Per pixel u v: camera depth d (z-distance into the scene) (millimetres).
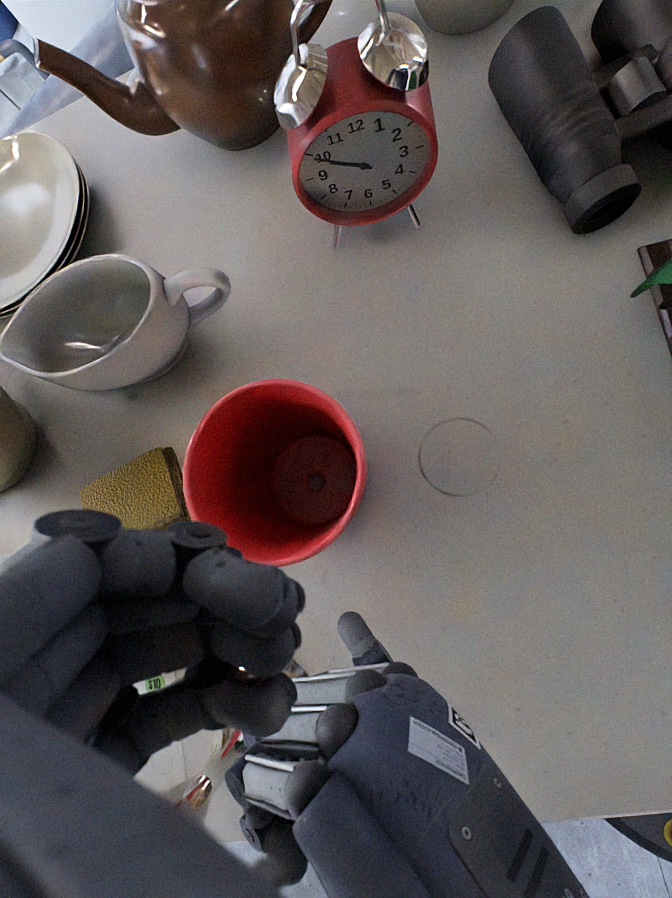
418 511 280
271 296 330
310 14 311
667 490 245
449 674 263
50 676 61
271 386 215
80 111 415
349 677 151
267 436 275
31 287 356
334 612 286
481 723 254
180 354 340
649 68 232
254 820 131
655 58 238
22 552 57
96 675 80
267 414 249
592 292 270
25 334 308
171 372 345
